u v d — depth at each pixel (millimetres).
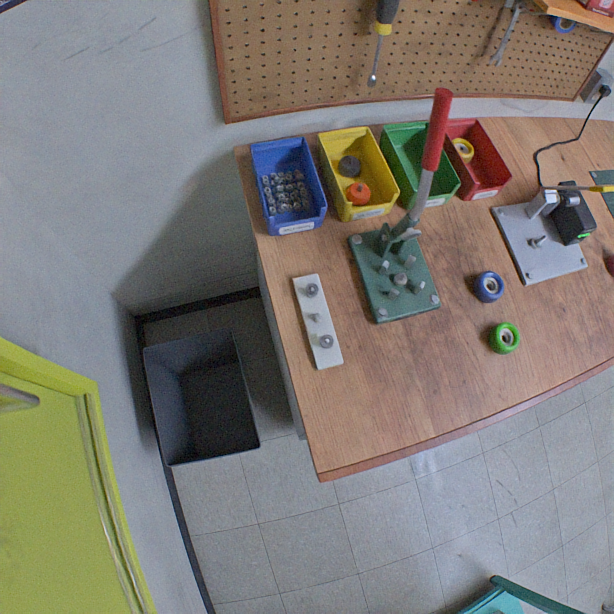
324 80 687
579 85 769
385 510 1443
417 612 1294
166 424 1230
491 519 1424
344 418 671
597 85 742
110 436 991
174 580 1046
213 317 1665
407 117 870
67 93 562
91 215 905
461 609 1290
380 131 864
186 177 892
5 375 343
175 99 667
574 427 1547
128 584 430
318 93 717
